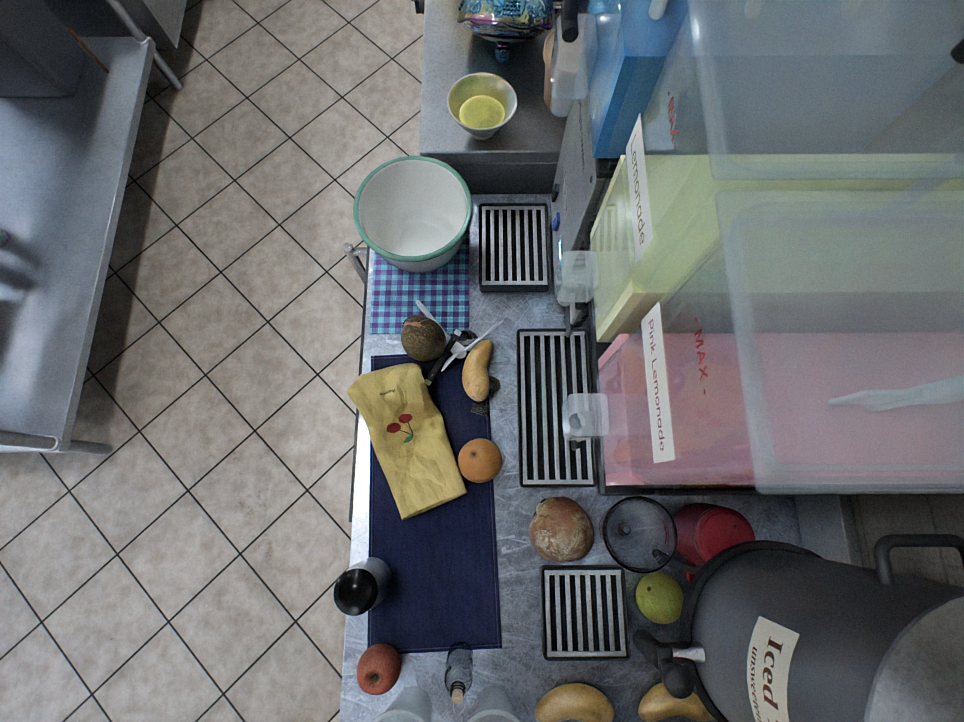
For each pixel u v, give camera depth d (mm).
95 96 1797
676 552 745
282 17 2172
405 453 761
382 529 751
